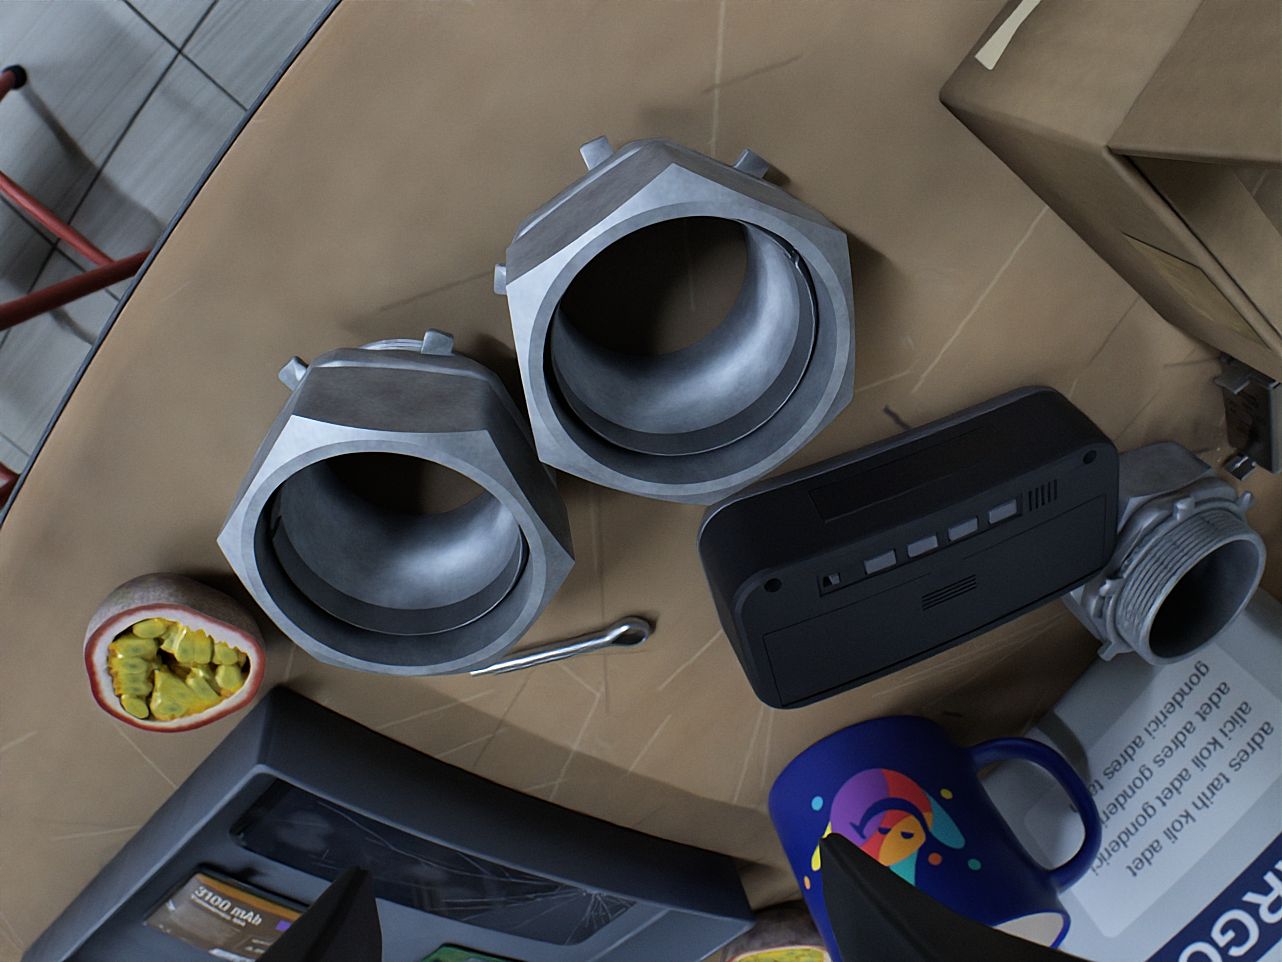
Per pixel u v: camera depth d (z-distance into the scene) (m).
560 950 0.247
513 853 0.200
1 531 0.162
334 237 0.189
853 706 0.270
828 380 0.176
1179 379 0.292
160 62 0.854
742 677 0.250
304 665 0.199
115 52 0.831
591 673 0.231
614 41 0.205
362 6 0.183
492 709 0.222
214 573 0.187
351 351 0.174
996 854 0.210
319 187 0.186
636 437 0.178
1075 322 0.268
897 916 0.063
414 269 0.196
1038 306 0.261
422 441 0.148
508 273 0.159
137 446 0.176
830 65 0.224
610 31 0.204
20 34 0.780
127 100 0.845
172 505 0.181
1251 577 0.254
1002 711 0.299
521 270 0.156
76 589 0.172
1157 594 0.234
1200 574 0.276
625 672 0.235
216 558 0.187
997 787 0.296
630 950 0.250
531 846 0.208
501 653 0.162
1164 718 0.268
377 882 0.211
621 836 0.241
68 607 0.171
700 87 0.214
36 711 0.168
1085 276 0.266
